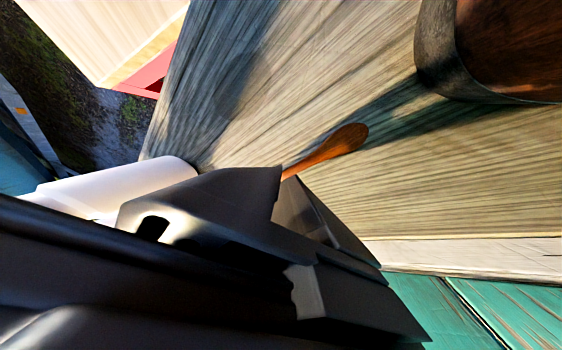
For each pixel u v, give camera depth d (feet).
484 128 0.192
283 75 0.212
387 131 0.228
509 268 0.271
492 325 0.238
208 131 0.331
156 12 0.335
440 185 0.269
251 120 0.280
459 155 0.224
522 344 0.212
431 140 0.220
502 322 0.235
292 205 0.181
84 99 3.873
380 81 0.187
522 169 0.214
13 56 3.469
